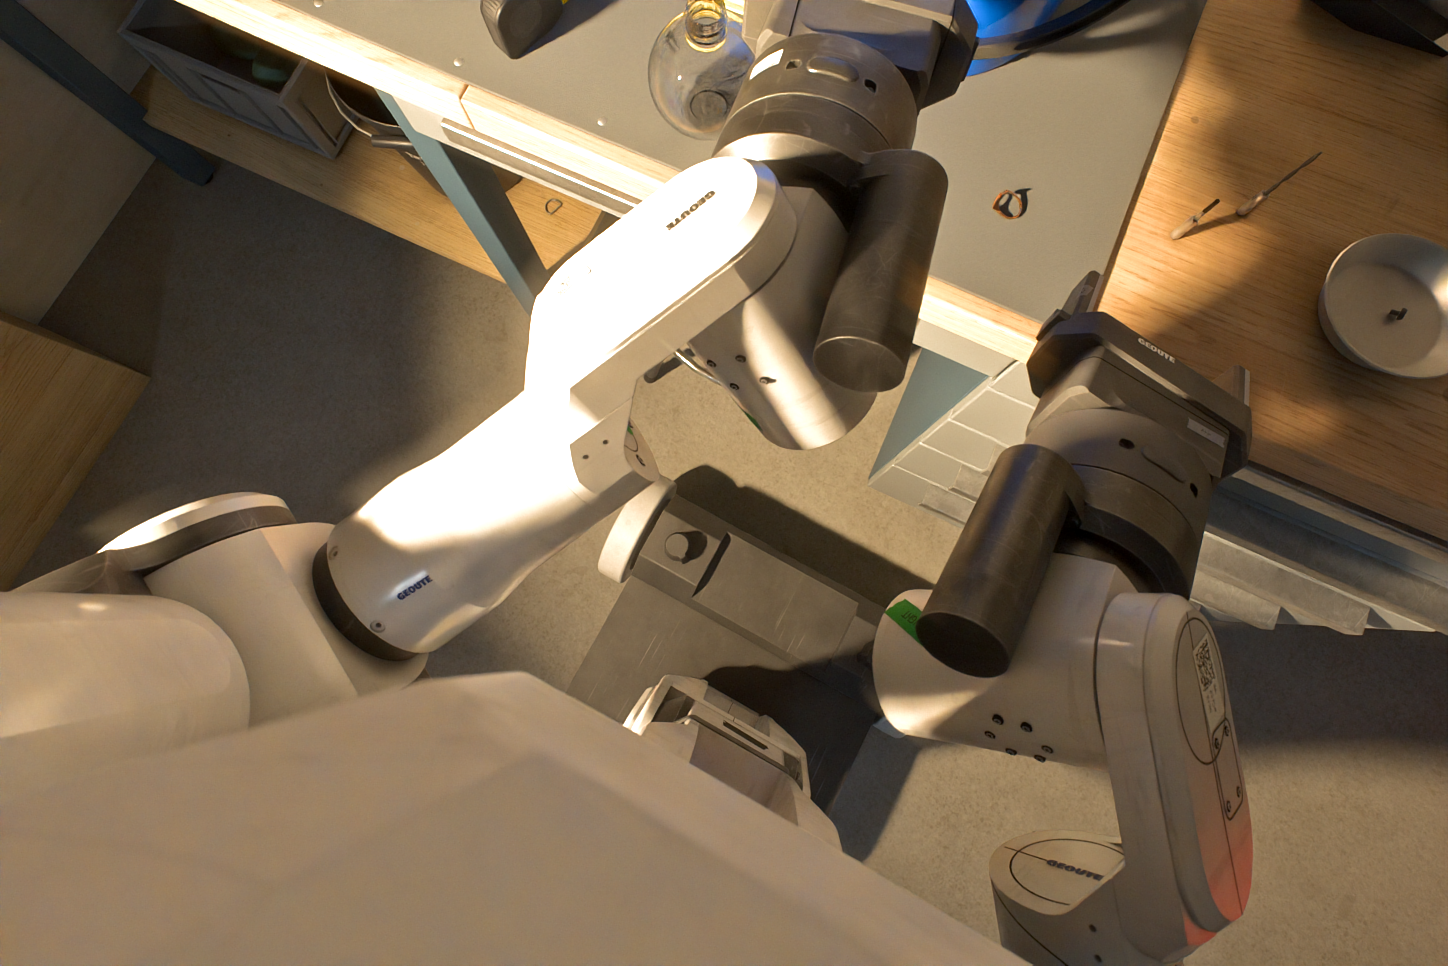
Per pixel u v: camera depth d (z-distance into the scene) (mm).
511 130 591
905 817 1304
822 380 306
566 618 1373
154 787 54
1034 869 300
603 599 1381
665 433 1448
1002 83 583
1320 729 1338
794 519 1414
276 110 1257
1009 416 770
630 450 314
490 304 1502
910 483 1195
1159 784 240
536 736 64
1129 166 568
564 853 54
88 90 1272
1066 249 553
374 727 63
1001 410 765
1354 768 1325
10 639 187
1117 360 383
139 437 1441
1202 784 246
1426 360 528
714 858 58
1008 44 518
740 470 1433
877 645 324
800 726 1175
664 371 1474
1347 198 567
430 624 309
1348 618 820
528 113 579
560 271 294
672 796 76
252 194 1552
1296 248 558
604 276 276
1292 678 1356
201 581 282
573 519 305
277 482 1424
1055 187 564
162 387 1463
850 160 299
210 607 280
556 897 51
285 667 282
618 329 258
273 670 280
